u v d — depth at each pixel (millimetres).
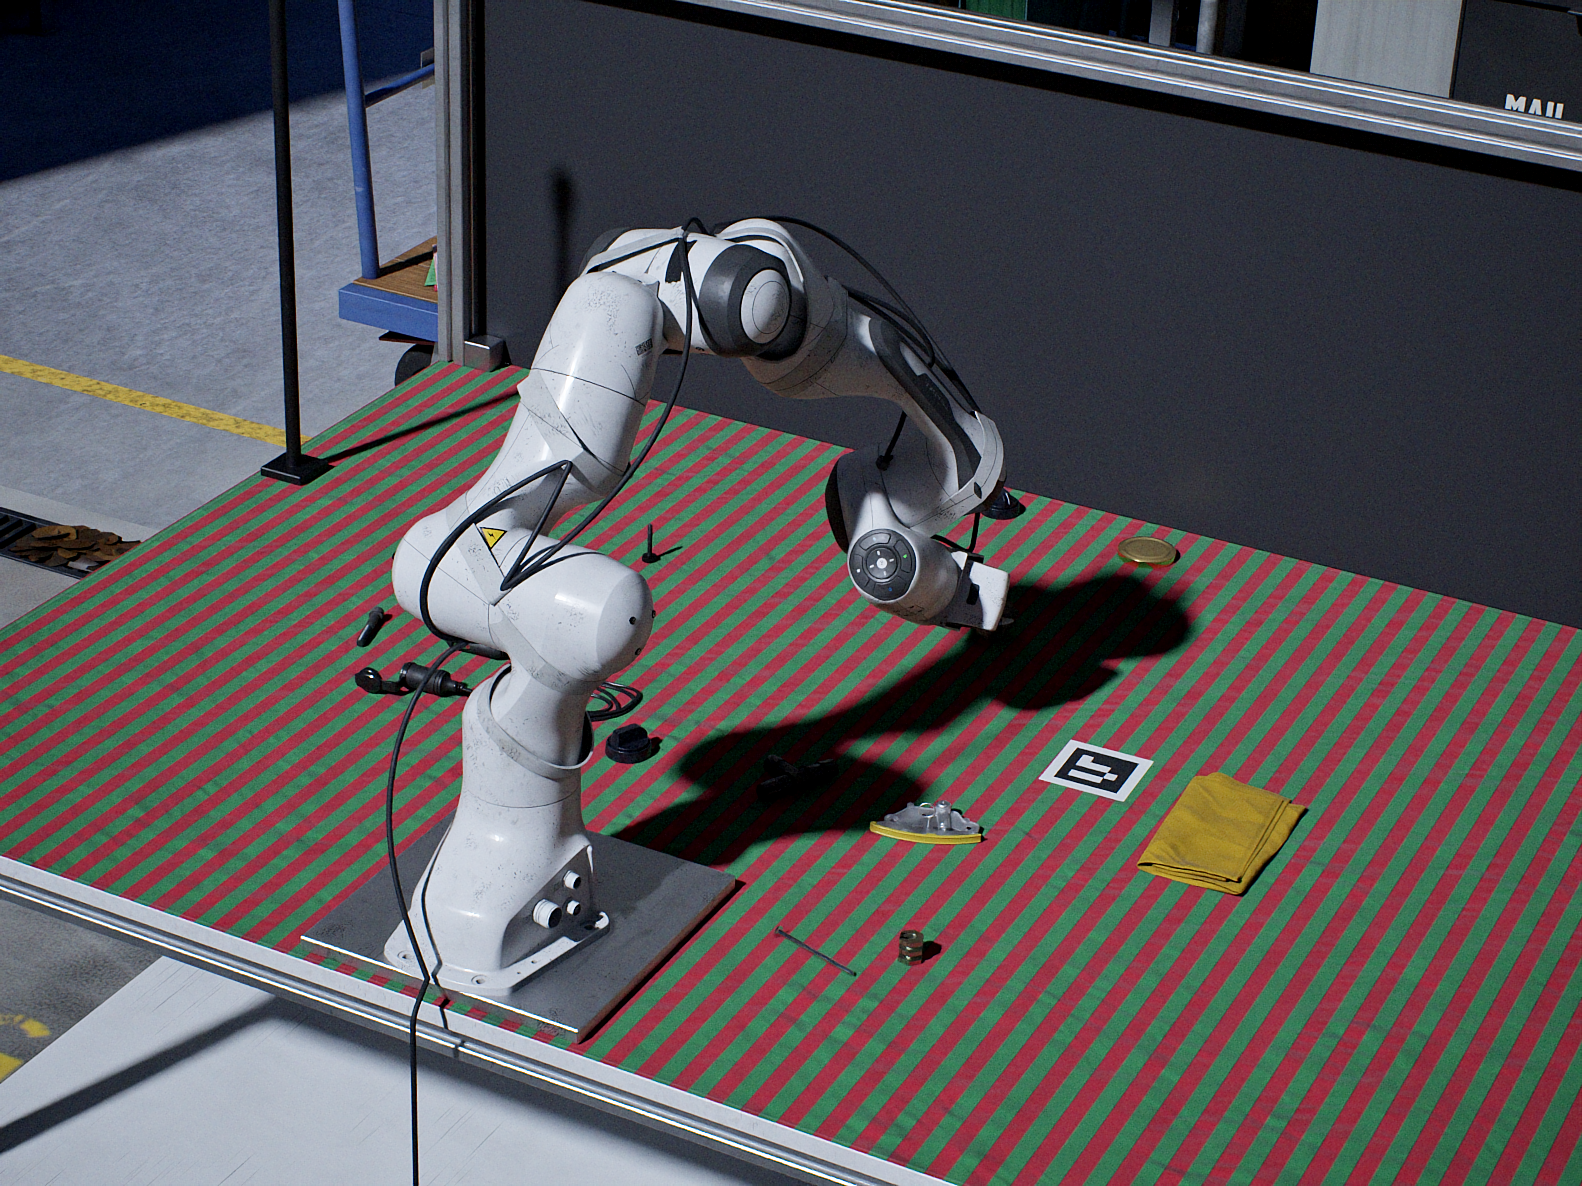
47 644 3448
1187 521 3800
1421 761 3333
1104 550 3753
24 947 4325
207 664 3421
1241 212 3607
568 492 2815
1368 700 3448
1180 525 3807
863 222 3844
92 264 6566
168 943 3023
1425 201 3499
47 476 5653
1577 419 3518
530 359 4163
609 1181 3547
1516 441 3562
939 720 3372
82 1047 3735
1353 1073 2828
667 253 2880
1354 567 3720
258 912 2993
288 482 3832
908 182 3793
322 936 2932
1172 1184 2675
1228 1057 2843
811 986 2918
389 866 3044
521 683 2810
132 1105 3638
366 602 3564
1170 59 3530
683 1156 3592
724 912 3023
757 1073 2794
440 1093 3681
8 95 7505
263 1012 3812
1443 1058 2854
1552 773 3321
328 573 3624
